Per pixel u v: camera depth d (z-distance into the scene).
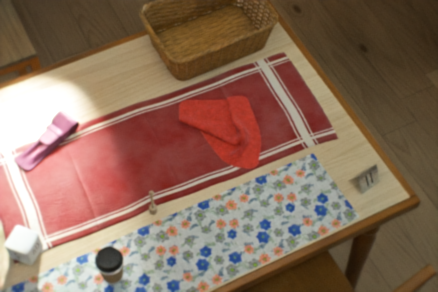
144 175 2.132
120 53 2.359
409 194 2.105
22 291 1.953
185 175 2.132
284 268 2.010
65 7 3.469
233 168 2.145
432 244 2.860
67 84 2.296
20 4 3.477
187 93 2.279
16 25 2.466
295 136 2.201
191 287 1.959
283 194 2.101
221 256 2.005
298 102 2.263
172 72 2.284
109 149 2.176
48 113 2.241
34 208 2.077
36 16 3.440
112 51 2.363
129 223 2.055
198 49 2.359
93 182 2.120
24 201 2.088
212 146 2.179
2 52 2.408
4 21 2.475
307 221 2.059
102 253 1.890
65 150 2.174
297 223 2.055
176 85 2.296
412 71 3.284
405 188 2.114
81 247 2.018
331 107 2.255
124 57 2.351
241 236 2.035
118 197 2.096
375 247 2.853
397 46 3.355
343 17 3.442
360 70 3.286
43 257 2.003
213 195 2.101
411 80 3.259
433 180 3.004
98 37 3.377
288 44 2.379
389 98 3.209
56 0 3.490
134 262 1.995
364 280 2.785
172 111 2.245
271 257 2.004
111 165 2.149
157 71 2.323
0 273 1.979
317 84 2.299
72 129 2.208
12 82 2.300
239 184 2.119
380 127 3.133
